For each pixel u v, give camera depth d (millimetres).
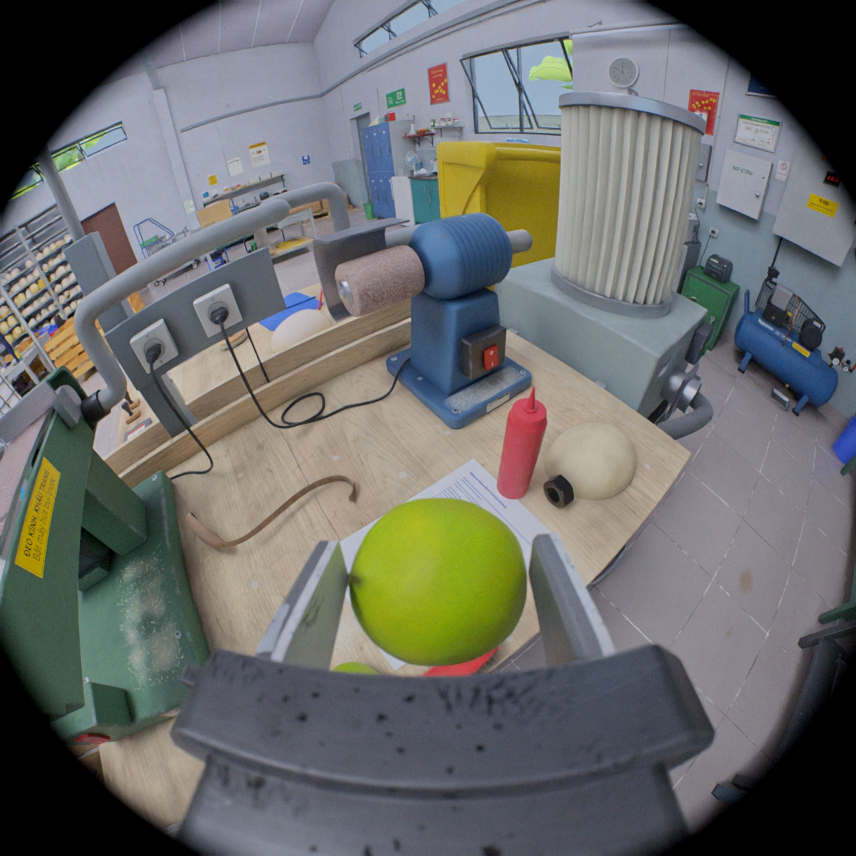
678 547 1161
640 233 570
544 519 499
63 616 163
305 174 6135
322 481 558
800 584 855
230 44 2894
